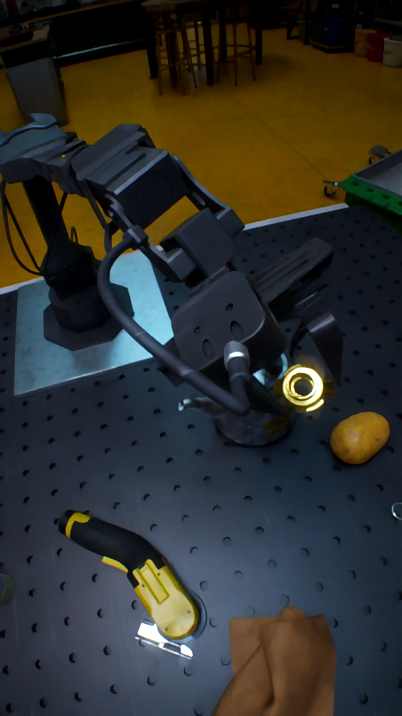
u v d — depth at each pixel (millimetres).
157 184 228
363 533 507
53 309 765
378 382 660
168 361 133
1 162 400
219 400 126
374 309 770
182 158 2985
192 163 2905
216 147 3059
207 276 228
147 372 733
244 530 533
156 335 770
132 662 438
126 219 227
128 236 219
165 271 243
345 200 1139
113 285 871
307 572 486
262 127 3259
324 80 4116
